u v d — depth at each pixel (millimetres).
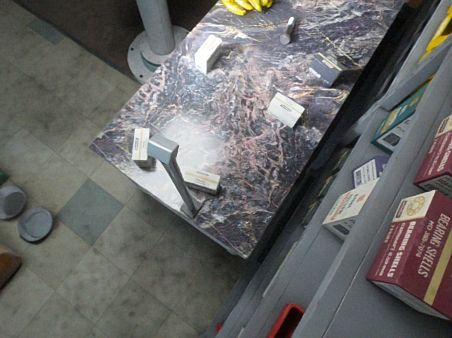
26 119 1852
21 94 1906
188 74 1111
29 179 1734
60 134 1827
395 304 468
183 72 1113
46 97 1904
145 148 930
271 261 1152
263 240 1662
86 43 2042
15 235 1633
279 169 1004
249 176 994
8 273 1495
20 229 1602
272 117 1065
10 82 1931
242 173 997
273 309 772
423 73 779
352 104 1813
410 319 462
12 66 1969
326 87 1110
